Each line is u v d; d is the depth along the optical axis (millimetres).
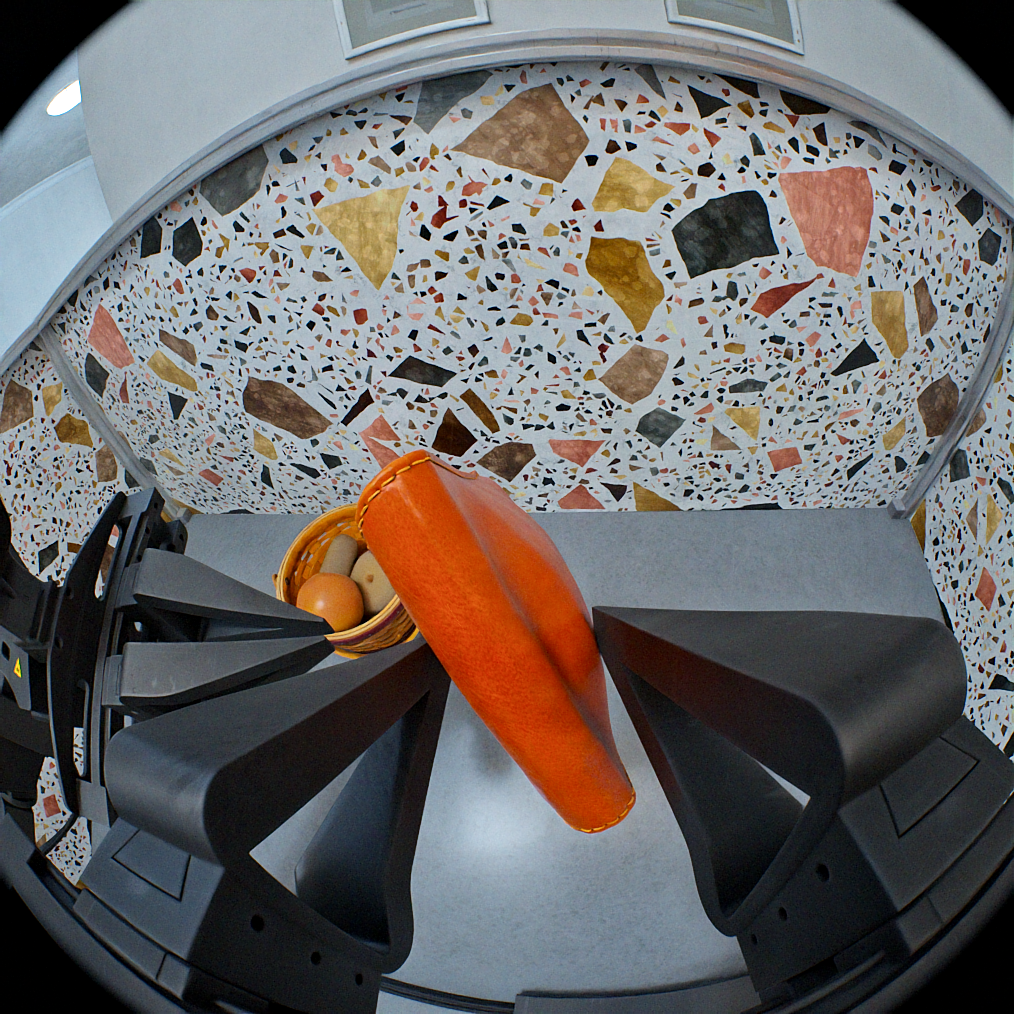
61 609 81
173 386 482
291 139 234
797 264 295
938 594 422
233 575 658
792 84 133
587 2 307
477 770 431
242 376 472
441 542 64
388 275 365
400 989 215
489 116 233
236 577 654
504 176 280
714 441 502
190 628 131
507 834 376
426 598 65
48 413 390
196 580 113
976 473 333
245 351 439
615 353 421
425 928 294
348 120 228
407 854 50
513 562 81
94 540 110
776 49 283
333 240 330
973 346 265
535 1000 202
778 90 156
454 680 69
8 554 63
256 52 329
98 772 61
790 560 535
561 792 68
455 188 291
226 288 363
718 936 236
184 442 586
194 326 400
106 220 1350
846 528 546
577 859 346
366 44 382
